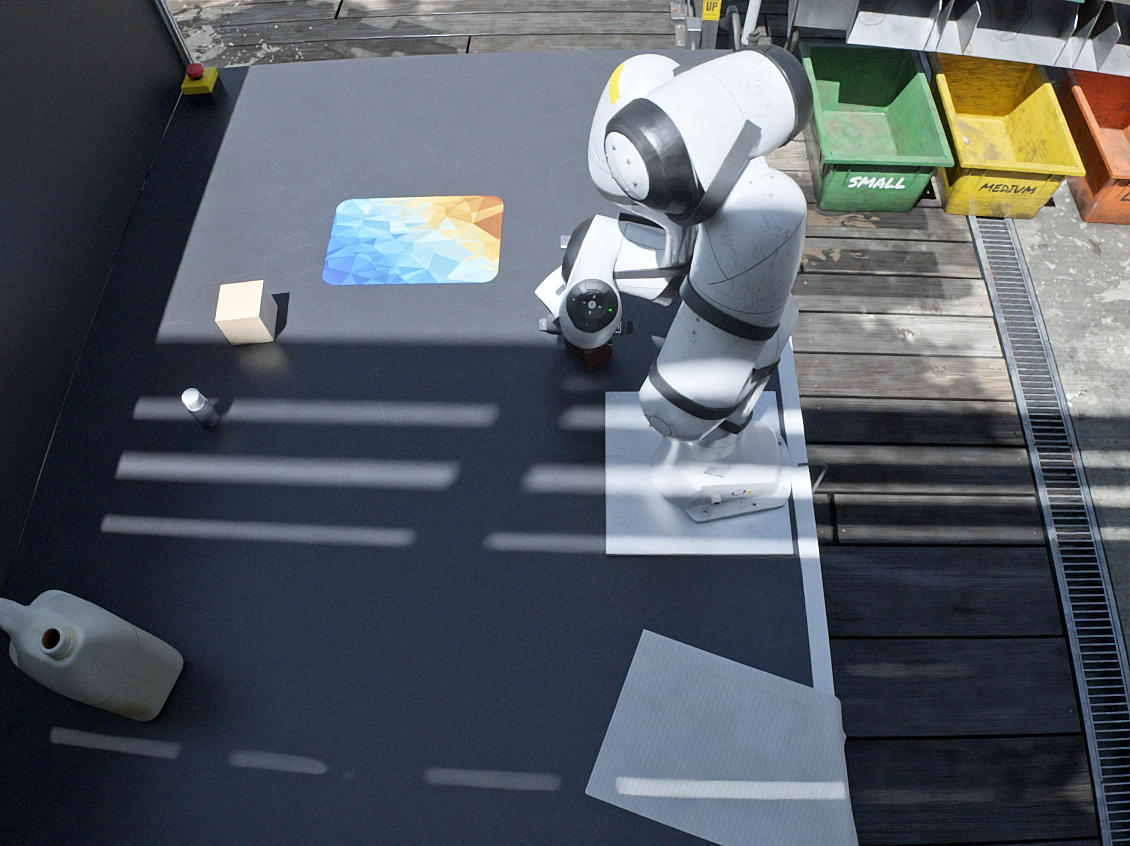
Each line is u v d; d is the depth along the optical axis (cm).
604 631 120.6
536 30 311.9
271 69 186.2
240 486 134.1
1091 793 175.1
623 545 125.9
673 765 111.1
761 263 78.0
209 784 111.4
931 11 235.4
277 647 120.9
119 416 141.6
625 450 133.6
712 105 71.9
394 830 108.1
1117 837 175.0
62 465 137.2
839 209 260.4
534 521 129.4
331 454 136.4
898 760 181.9
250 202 165.2
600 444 135.5
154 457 137.3
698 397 94.0
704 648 118.8
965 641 194.3
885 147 274.4
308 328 149.0
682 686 116.3
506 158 167.9
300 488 133.5
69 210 143.9
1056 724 183.3
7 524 127.6
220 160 171.8
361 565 126.8
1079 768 178.1
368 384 142.7
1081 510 209.4
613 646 119.5
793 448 134.2
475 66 182.8
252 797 110.5
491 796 110.0
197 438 138.8
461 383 142.1
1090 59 239.9
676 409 94.8
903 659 193.0
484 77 180.8
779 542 125.1
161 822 108.9
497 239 157.2
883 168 241.6
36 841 107.4
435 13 320.5
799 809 107.5
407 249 156.9
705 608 121.7
